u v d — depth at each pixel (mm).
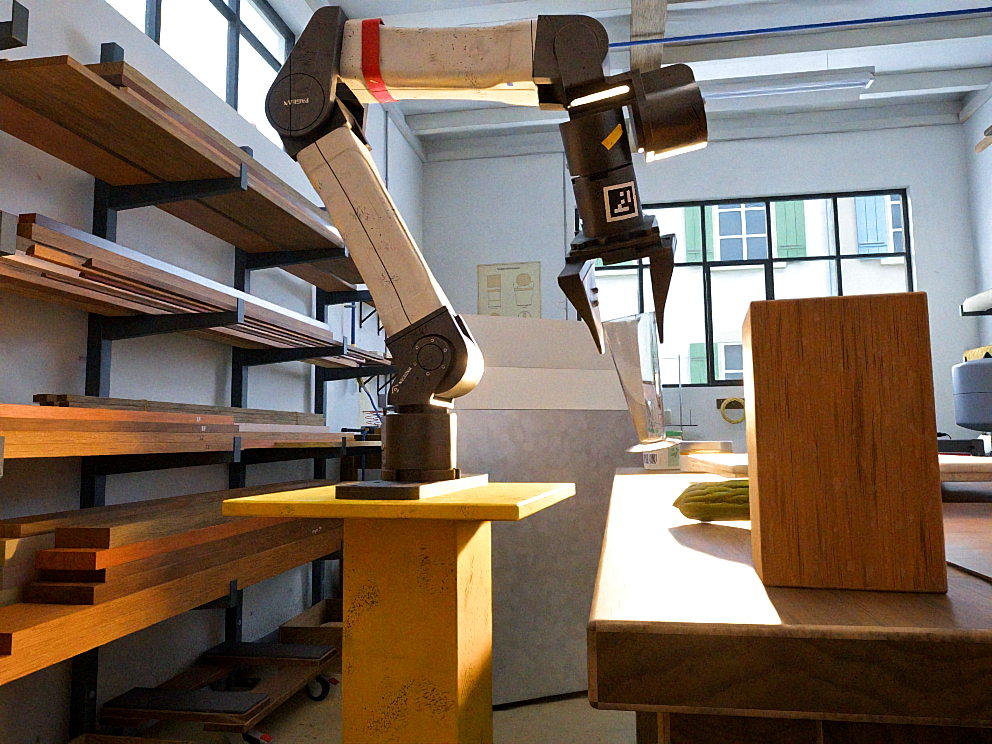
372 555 604
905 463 342
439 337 630
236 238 2461
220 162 1819
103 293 1615
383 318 641
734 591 344
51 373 1814
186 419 1694
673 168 5085
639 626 290
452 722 573
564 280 654
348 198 664
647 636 288
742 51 4050
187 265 2401
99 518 1664
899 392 345
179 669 2299
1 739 1640
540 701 2304
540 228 5195
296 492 644
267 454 2564
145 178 1893
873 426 347
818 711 276
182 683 2136
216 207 2133
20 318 1724
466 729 593
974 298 4204
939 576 334
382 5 3698
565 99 673
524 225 5216
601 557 450
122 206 1937
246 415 2405
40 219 1529
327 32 661
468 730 597
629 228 652
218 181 1895
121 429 1464
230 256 2670
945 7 3771
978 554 426
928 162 4818
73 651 1291
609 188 639
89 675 1823
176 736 2063
